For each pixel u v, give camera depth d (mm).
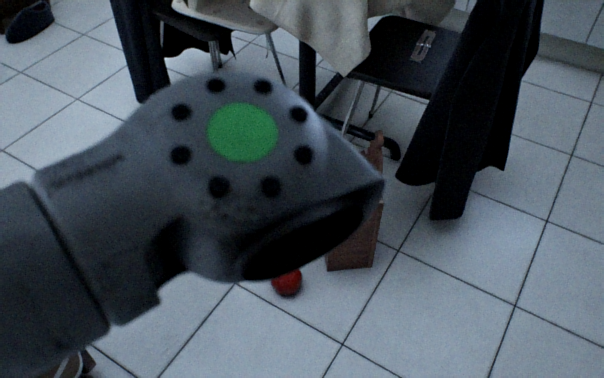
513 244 1535
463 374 1269
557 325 1357
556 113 1949
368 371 1275
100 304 171
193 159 175
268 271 220
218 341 1332
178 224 184
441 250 1522
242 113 185
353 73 1389
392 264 1490
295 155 181
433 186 1525
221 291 1433
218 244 184
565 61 2167
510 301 1405
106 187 171
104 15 2474
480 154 1353
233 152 177
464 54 1150
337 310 1390
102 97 2037
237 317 1379
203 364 1291
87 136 1879
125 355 1309
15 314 155
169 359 1300
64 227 163
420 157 1375
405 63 1407
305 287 1440
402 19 1567
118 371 1280
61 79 2121
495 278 1455
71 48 2279
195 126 181
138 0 1616
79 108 1991
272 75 2129
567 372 1270
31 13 2314
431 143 1331
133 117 188
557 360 1291
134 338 1340
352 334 1343
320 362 1292
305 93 1773
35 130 1904
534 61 2184
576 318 1369
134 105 2001
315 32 1194
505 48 1113
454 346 1318
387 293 1425
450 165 1327
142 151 178
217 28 1539
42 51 2264
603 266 1480
